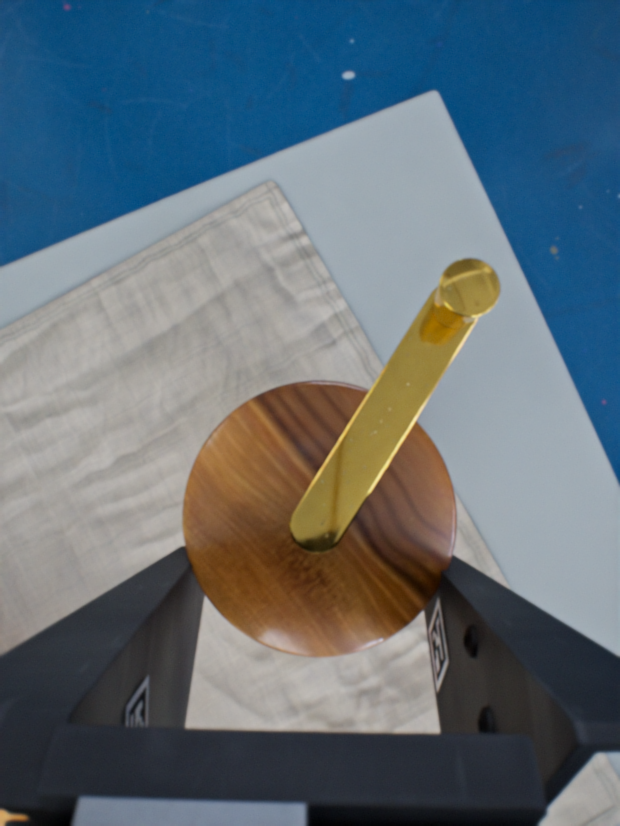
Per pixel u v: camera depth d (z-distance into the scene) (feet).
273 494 0.461
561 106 3.919
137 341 0.978
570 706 0.246
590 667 0.287
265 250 0.985
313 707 0.917
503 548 0.931
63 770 0.205
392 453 0.412
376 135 0.999
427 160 0.992
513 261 0.972
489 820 0.208
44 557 0.950
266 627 0.466
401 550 0.459
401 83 3.971
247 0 4.064
